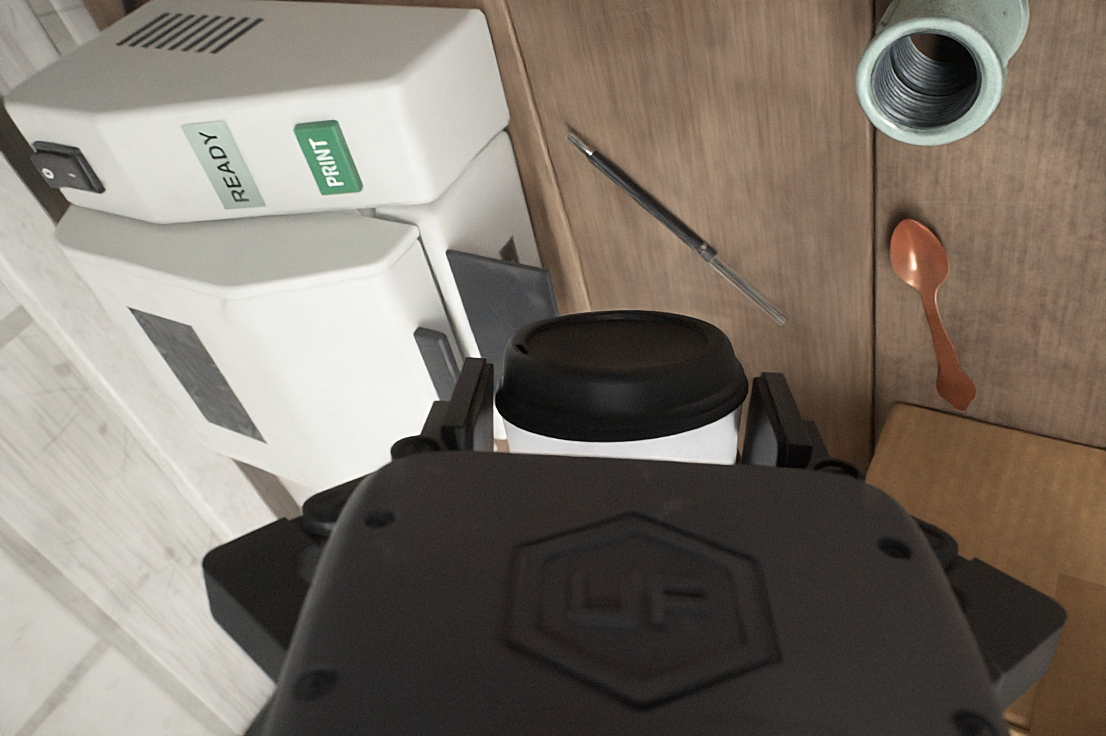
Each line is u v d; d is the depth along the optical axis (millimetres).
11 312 545
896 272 381
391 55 369
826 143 361
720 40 352
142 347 479
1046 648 154
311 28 408
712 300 456
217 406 486
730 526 140
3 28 511
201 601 711
